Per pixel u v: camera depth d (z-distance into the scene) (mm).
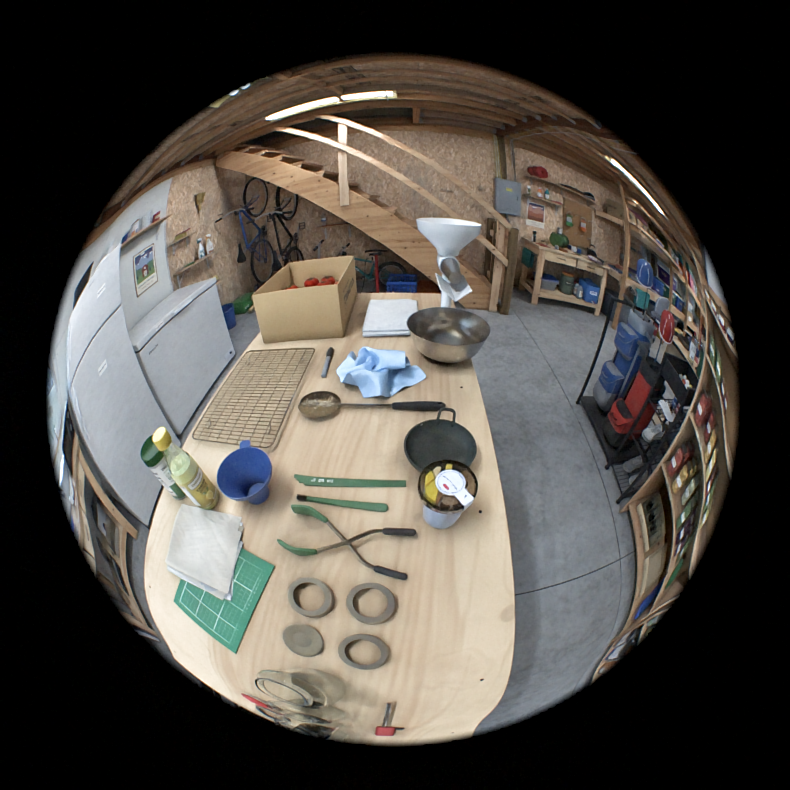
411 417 662
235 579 358
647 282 1088
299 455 583
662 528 827
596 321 3164
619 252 2959
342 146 1869
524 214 3023
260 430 636
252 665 211
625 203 1614
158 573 304
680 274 1824
